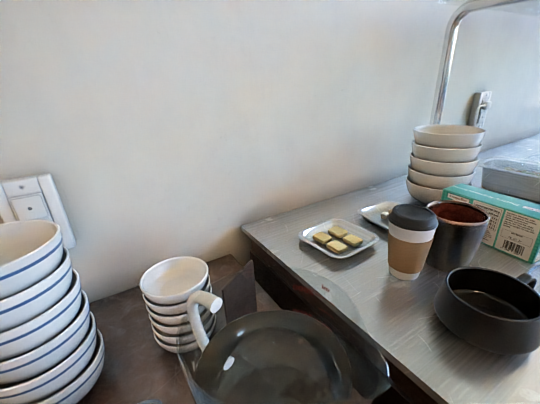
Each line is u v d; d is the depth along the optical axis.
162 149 0.504
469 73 0.909
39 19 0.373
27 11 0.366
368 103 0.724
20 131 0.399
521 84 1.112
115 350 0.424
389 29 0.682
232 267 0.600
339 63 0.639
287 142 0.636
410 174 0.687
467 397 0.282
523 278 0.361
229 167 0.582
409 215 0.412
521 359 0.316
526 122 1.248
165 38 0.452
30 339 0.276
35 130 0.407
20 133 0.400
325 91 0.644
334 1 0.583
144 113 0.471
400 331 0.358
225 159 0.572
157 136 0.493
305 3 0.553
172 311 0.365
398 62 0.732
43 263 0.276
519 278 0.362
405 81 0.768
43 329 0.282
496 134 1.139
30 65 0.383
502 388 0.289
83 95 0.422
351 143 0.739
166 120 0.492
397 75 0.745
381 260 0.496
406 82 0.771
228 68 0.518
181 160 0.528
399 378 0.343
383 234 0.576
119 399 0.357
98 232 0.494
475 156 0.617
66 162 0.438
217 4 0.475
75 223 0.471
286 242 0.565
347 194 0.778
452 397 0.283
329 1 0.578
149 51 0.447
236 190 0.608
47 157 0.424
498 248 0.506
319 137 0.678
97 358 0.346
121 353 0.419
